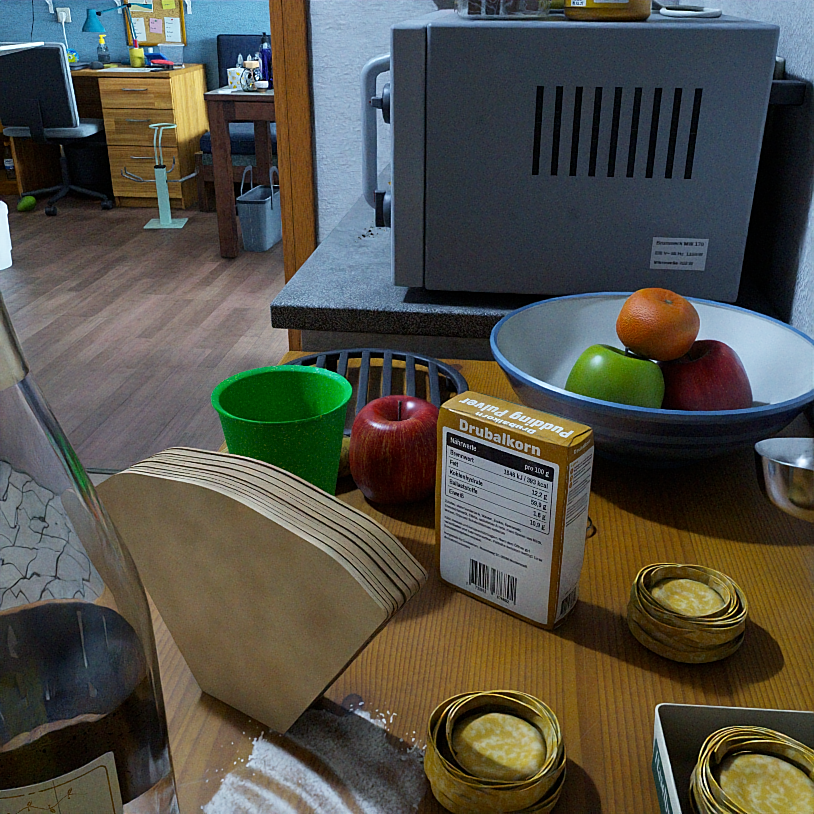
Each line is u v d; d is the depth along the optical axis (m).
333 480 0.563
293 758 0.427
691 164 0.814
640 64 0.786
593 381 0.655
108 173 5.513
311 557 0.381
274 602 0.406
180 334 3.374
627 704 0.459
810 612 0.527
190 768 0.422
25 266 4.170
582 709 0.456
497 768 0.398
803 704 0.460
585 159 0.825
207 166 5.049
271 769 0.421
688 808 0.387
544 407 0.640
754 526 0.609
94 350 3.227
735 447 0.619
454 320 0.887
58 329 3.420
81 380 2.986
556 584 0.494
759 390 0.723
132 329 3.421
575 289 0.877
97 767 0.293
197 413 2.760
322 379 0.580
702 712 0.412
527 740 0.410
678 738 0.419
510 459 0.484
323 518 0.394
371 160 0.979
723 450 0.618
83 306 3.661
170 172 5.115
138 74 4.902
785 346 0.722
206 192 5.129
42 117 4.846
